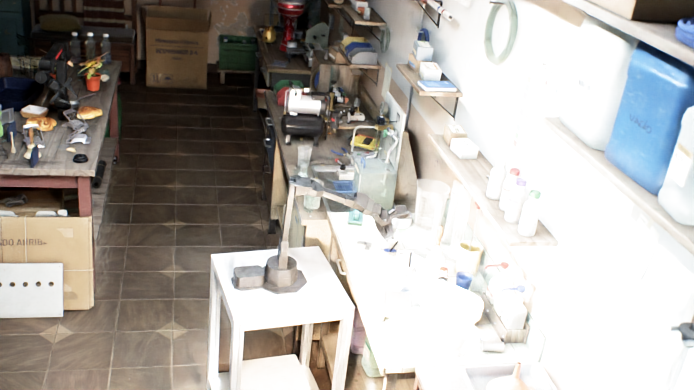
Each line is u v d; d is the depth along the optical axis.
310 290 3.021
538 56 2.659
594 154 1.897
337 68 5.201
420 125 3.961
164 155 5.921
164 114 6.709
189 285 4.341
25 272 3.878
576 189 2.398
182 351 3.806
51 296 3.918
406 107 4.210
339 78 5.236
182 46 7.193
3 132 4.107
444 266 3.133
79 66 5.252
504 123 2.936
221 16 7.688
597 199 2.277
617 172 1.804
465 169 2.969
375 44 4.897
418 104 3.998
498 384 2.398
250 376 3.309
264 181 5.284
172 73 7.292
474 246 3.095
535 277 2.666
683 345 1.734
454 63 3.480
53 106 4.455
